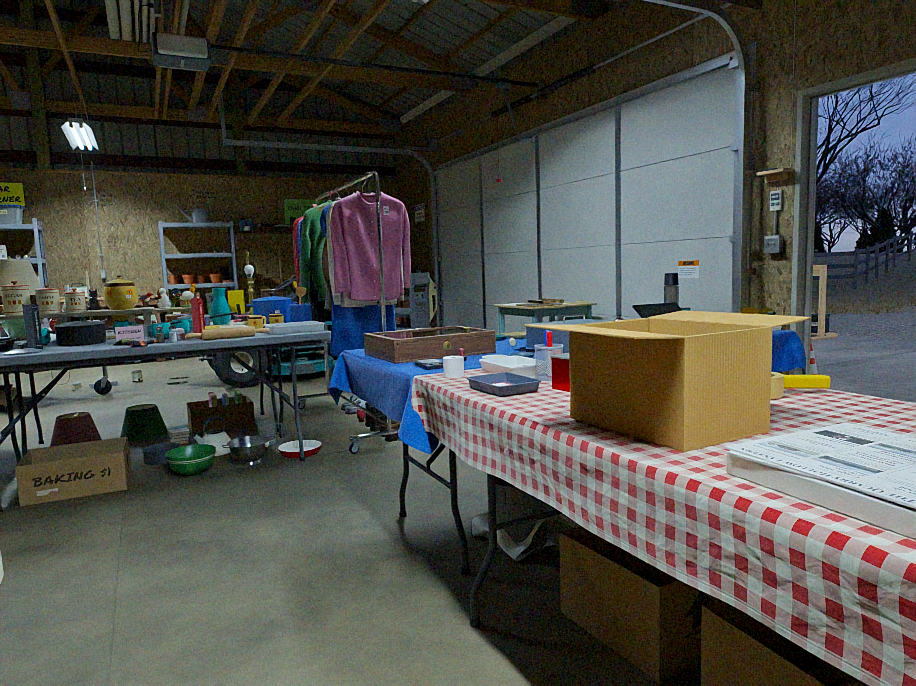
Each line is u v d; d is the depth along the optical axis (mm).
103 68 8087
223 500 3000
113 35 5850
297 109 9262
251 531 2626
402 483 2674
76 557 2437
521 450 1374
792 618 805
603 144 5411
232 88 8720
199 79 7233
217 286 8406
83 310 3481
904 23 3321
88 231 8094
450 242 8255
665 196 4828
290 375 6622
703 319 1313
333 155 9572
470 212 7688
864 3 3490
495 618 1913
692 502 940
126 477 3205
